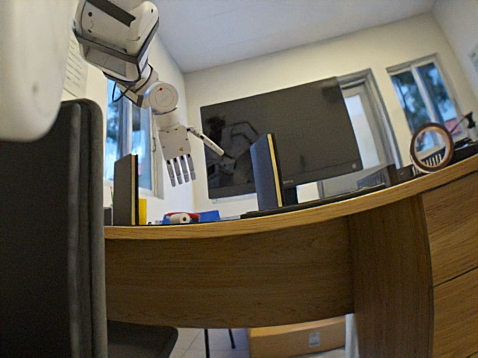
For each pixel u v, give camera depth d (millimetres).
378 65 2626
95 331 237
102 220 309
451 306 162
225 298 754
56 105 206
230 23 2941
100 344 230
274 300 680
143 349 393
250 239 826
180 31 3075
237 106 984
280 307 657
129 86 583
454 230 223
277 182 622
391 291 334
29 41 137
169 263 902
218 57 3510
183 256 896
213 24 2963
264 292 709
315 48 3136
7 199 310
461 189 244
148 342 426
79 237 289
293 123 859
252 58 3498
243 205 2723
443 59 2163
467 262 181
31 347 218
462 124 1812
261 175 701
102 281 273
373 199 319
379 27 2792
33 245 275
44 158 318
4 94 121
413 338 201
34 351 215
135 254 972
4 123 134
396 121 2266
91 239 289
